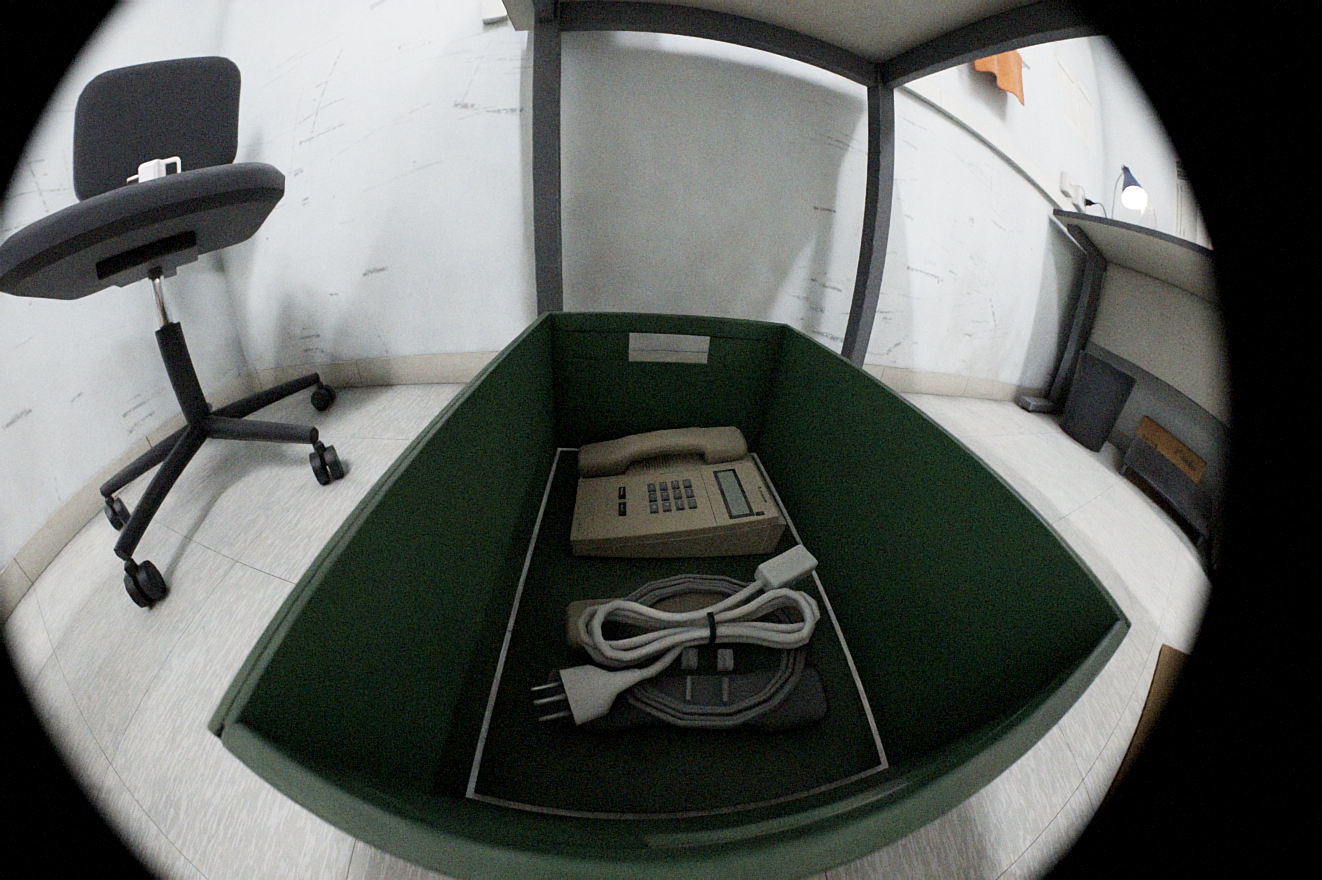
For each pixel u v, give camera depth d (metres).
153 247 0.166
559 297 0.522
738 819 0.070
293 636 0.057
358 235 0.562
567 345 0.411
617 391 0.436
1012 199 0.402
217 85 0.204
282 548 0.285
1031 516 0.076
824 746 0.138
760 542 0.295
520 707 0.185
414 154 0.491
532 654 0.224
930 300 0.596
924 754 0.078
